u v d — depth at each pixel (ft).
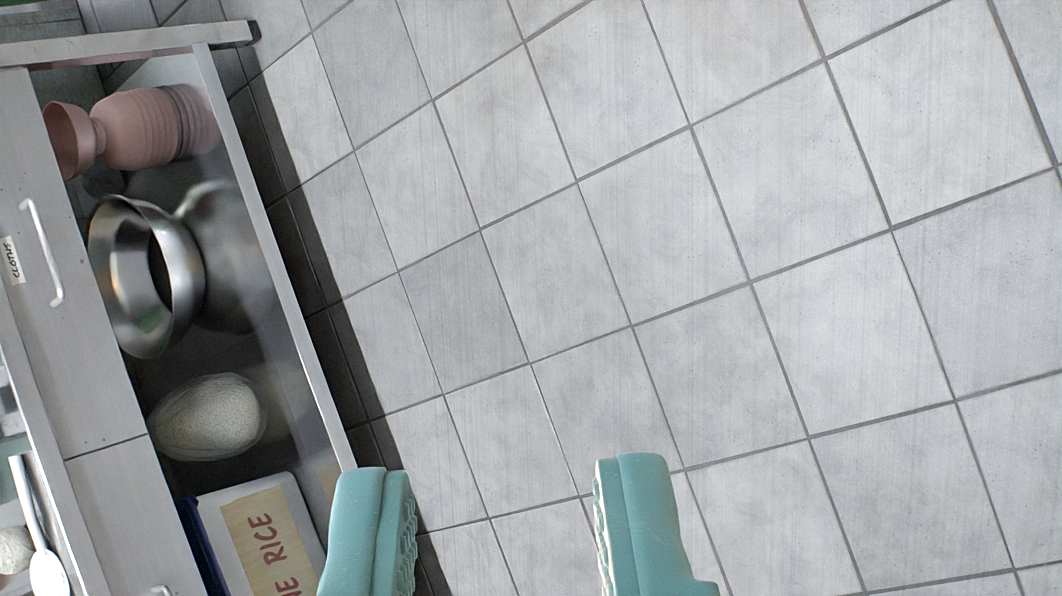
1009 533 4.401
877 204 4.506
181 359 7.102
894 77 4.361
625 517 0.608
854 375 4.717
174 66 6.548
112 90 7.918
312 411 6.328
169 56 6.563
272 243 6.387
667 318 5.270
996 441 4.369
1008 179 4.153
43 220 5.548
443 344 6.248
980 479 4.444
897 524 4.716
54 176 5.646
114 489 5.406
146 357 6.764
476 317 6.047
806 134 4.645
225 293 6.647
